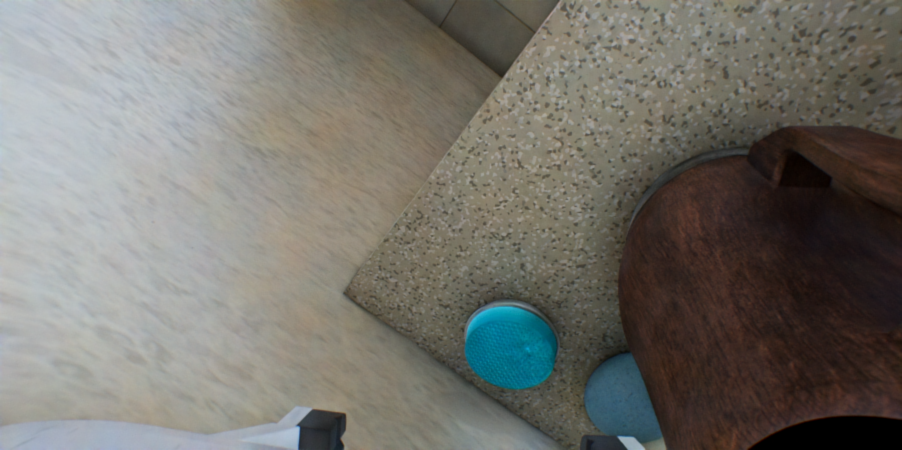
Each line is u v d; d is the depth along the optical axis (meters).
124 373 0.238
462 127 0.771
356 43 0.750
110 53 0.398
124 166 0.328
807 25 0.217
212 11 0.554
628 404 0.287
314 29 0.692
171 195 0.337
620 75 0.249
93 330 0.243
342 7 0.830
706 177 0.211
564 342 0.342
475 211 0.308
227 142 0.413
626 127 0.261
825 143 0.145
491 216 0.307
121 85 0.380
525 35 1.096
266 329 0.310
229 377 0.273
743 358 0.138
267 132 0.457
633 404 0.286
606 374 0.306
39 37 0.365
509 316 0.315
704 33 0.230
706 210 0.192
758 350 0.135
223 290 0.311
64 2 0.410
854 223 0.167
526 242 0.310
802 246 0.159
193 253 0.316
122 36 0.423
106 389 0.228
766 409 0.121
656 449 0.347
